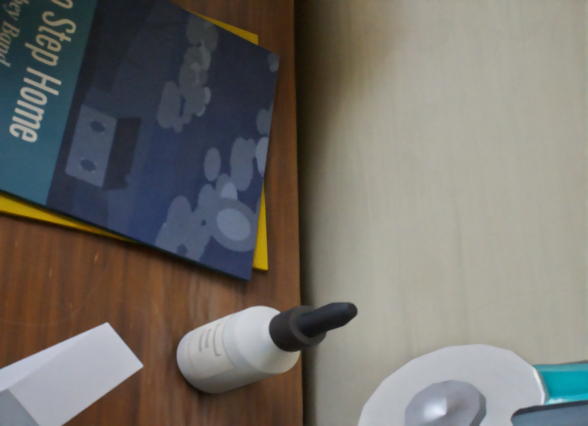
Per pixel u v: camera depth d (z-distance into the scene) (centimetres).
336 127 76.1
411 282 66.2
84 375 46.4
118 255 62.7
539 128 62.7
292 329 57.1
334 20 80.1
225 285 66.4
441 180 67.1
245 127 71.5
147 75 68.3
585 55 61.9
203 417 61.8
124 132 65.5
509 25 67.0
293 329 57.2
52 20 65.6
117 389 59.3
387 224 69.3
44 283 59.2
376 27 76.3
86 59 65.9
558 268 58.7
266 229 70.1
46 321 58.4
